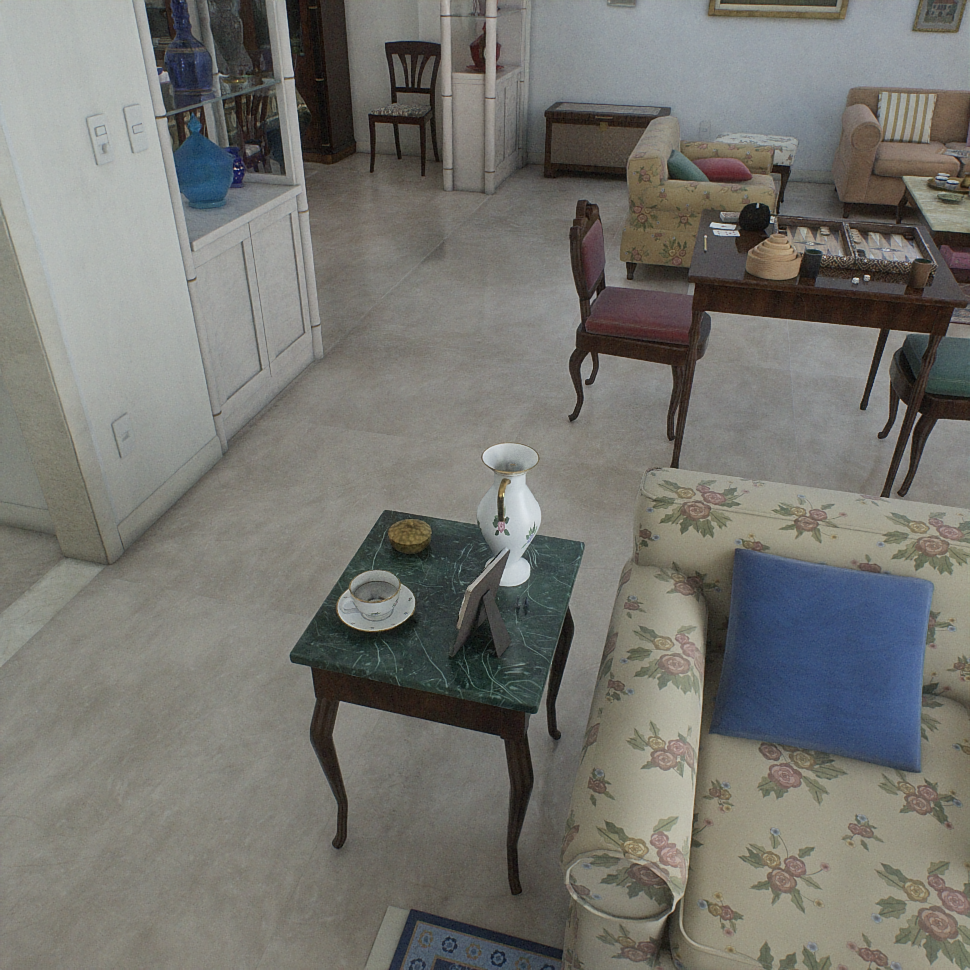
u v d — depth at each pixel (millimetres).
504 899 1688
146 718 2073
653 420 3368
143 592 2470
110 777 1927
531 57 6747
